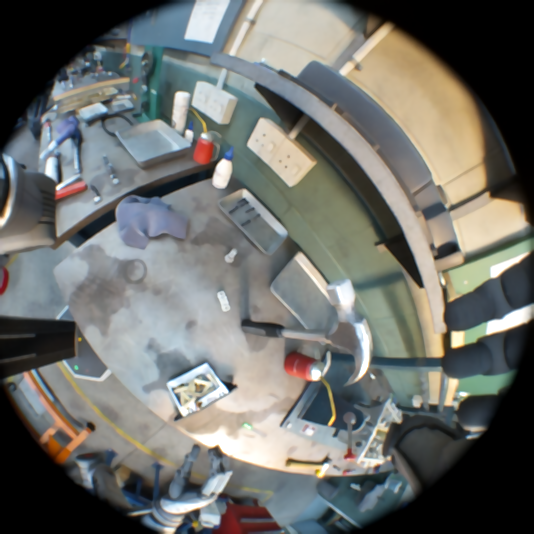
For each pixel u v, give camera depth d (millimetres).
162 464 489
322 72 84
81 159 260
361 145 111
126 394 661
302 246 571
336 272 533
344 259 477
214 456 132
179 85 343
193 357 308
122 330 251
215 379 300
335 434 266
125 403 625
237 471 689
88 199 269
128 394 669
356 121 111
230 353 349
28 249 57
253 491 587
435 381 369
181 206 411
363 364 110
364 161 120
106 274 265
